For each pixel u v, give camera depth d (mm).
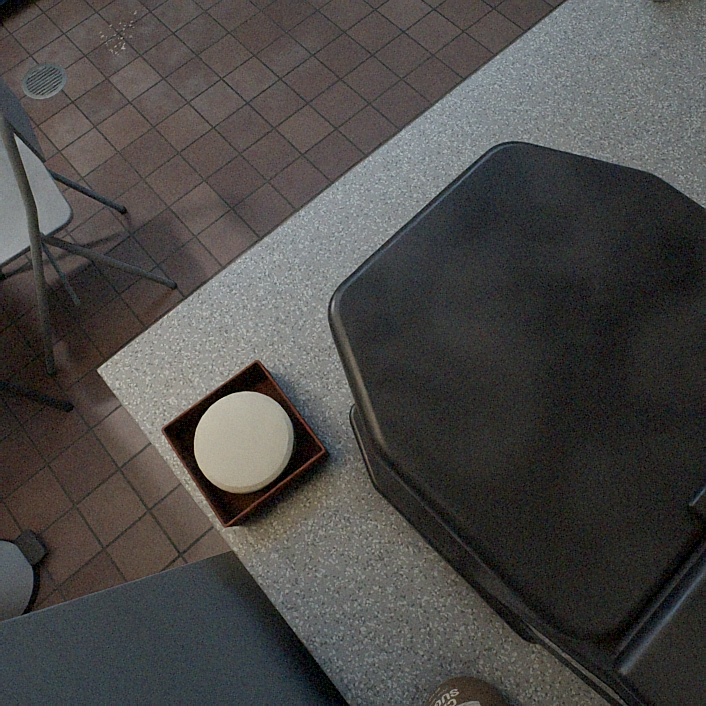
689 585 163
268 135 1733
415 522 442
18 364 1545
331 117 1739
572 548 176
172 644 327
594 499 180
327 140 1712
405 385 196
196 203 1672
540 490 182
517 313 201
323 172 1677
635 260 205
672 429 185
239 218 1646
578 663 232
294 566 479
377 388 196
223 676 352
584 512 179
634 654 158
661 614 161
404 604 464
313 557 480
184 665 321
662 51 624
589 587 172
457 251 211
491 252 210
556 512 179
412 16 1846
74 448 1459
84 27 1931
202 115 1775
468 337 200
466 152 599
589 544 176
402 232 216
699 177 571
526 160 222
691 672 154
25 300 1608
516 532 178
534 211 214
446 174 592
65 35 1925
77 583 1351
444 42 1802
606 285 203
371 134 1708
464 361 197
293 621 465
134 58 1871
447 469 186
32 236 1091
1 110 868
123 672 267
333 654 455
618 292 201
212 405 486
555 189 216
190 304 565
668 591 171
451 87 1744
